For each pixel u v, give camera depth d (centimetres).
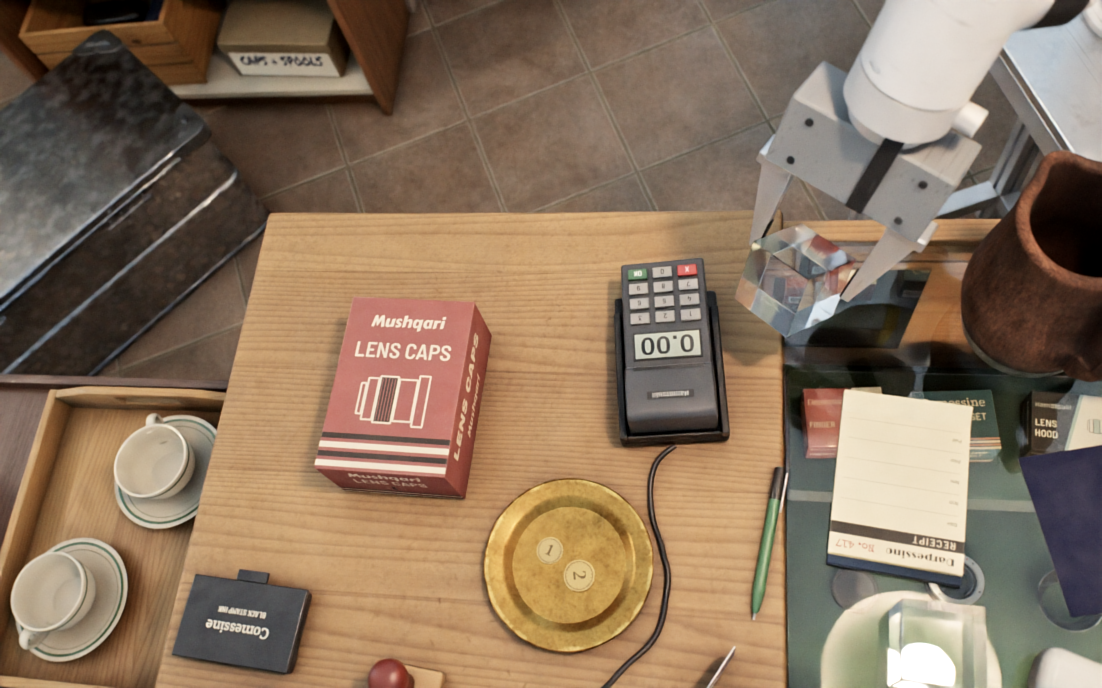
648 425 82.4
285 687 83.3
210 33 227.2
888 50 58.1
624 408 85.4
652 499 84.2
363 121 226.2
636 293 87.6
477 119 221.1
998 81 110.2
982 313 78.6
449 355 85.3
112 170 185.8
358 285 98.8
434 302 87.8
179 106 189.4
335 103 229.7
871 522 80.1
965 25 54.1
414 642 83.0
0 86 250.3
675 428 83.2
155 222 194.2
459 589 84.3
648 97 215.9
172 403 120.0
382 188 217.5
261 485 91.3
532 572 83.3
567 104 218.8
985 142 197.7
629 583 81.1
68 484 119.8
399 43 229.8
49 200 185.3
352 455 82.8
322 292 99.1
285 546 88.5
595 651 80.3
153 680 108.0
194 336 209.3
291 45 211.1
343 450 83.2
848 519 80.5
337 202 217.9
